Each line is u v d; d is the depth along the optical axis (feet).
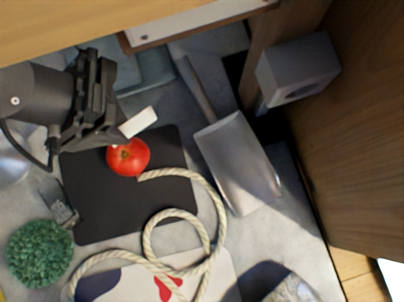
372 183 1.356
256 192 2.120
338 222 1.836
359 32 1.128
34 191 2.134
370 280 2.050
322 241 2.082
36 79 1.186
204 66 2.234
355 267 2.061
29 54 0.266
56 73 1.247
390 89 1.066
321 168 1.828
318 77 1.292
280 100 1.415
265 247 2.080
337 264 2.064
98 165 2.137
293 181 2.131
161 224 2.087
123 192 2.114
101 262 2.075
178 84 2.219
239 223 2.100
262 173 2.108
